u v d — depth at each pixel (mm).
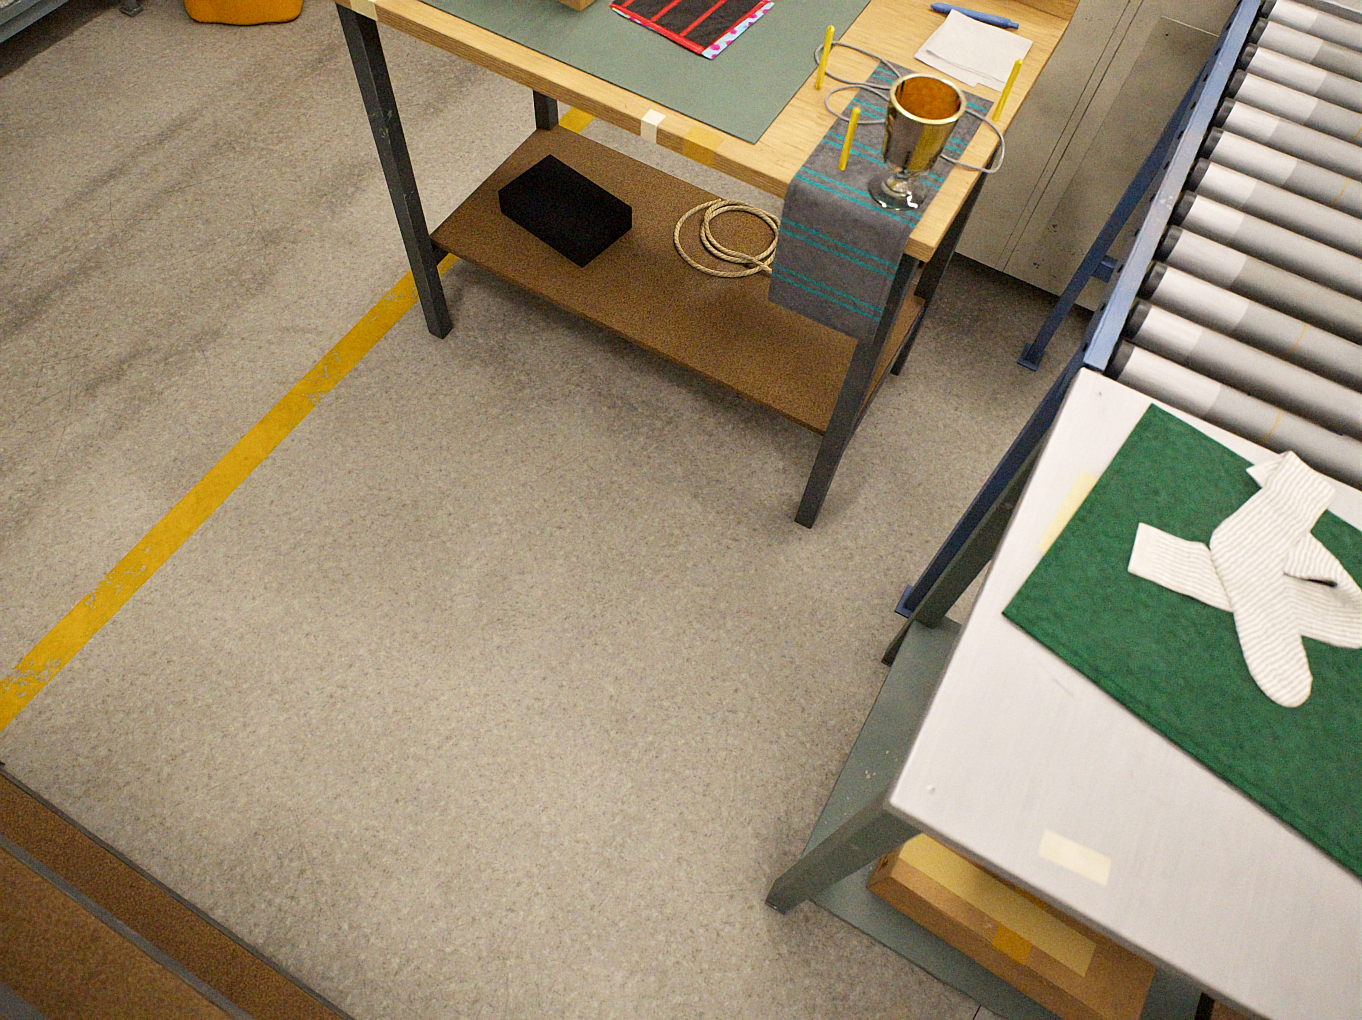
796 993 1502
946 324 2221
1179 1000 1332
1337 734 843
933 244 1150
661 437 2015
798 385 1783
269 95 2477
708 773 1667
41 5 2380
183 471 1905
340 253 2219
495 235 1928
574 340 2131
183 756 1628
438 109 2488
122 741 1635
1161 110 1690
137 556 1807
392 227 2270
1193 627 888
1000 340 2206
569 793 1636
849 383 1495
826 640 1806
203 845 1559
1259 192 1210
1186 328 1083
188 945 1397
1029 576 904
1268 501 949
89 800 1584
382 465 1940
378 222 2275
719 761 1679
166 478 1895
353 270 2195
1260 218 1224
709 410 2057
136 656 1711
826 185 1182
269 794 1606
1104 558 919
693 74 1279
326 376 2042
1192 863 785
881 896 1364
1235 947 754
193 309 2111
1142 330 1096
